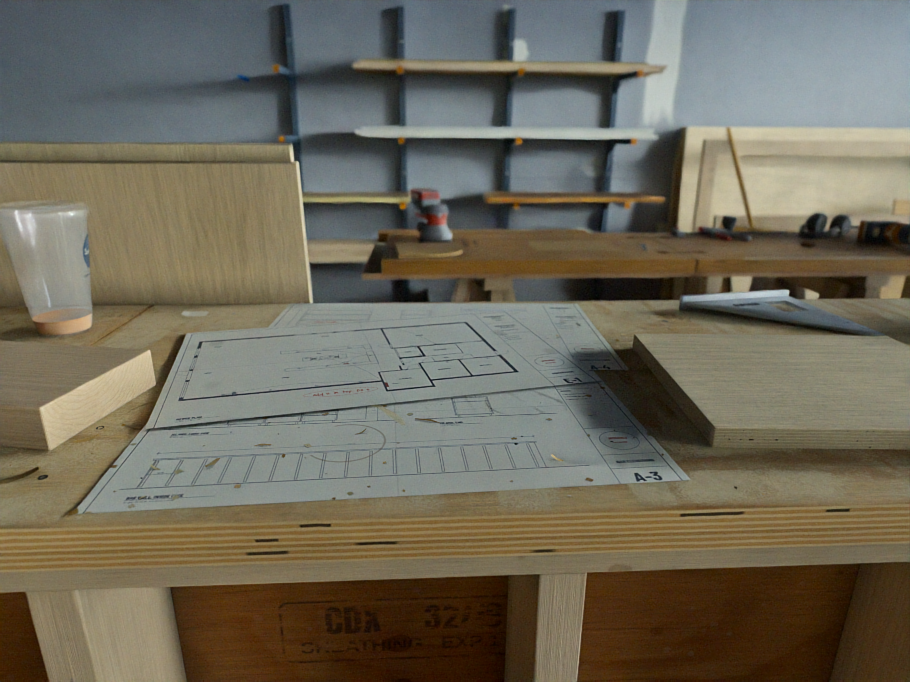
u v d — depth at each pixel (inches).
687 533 16.91
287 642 25.49
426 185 166.01
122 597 20.33
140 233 33.97
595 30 156.04
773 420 20.06
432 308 35.40
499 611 25.60
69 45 150.39
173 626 24.44
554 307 35.76
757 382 23.16
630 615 26.06
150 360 23.97
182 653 25.36
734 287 157.95
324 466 18.49
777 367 24.69
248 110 157.44
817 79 162.95
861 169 165.61
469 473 18.15
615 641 26.48
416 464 18.63
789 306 36.36
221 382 24.50
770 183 165.07
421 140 162.21
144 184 32.79
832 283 85.42
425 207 86.30
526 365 26.53
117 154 32.70
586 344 29.39
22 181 32.37
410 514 16.20
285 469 18.31
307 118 158.86
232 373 25.44
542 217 170.59
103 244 34.14
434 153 163.46
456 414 21.99
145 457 18.93
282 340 29.59
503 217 168.22
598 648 26.55
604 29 156.08
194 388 23.90
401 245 82.52
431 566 18.01
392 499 16.84
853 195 167.13
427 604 25.27
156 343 29.27
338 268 171.94
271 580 17.85
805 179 165.37
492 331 31.16
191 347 28.52
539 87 159.65
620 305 36.28
